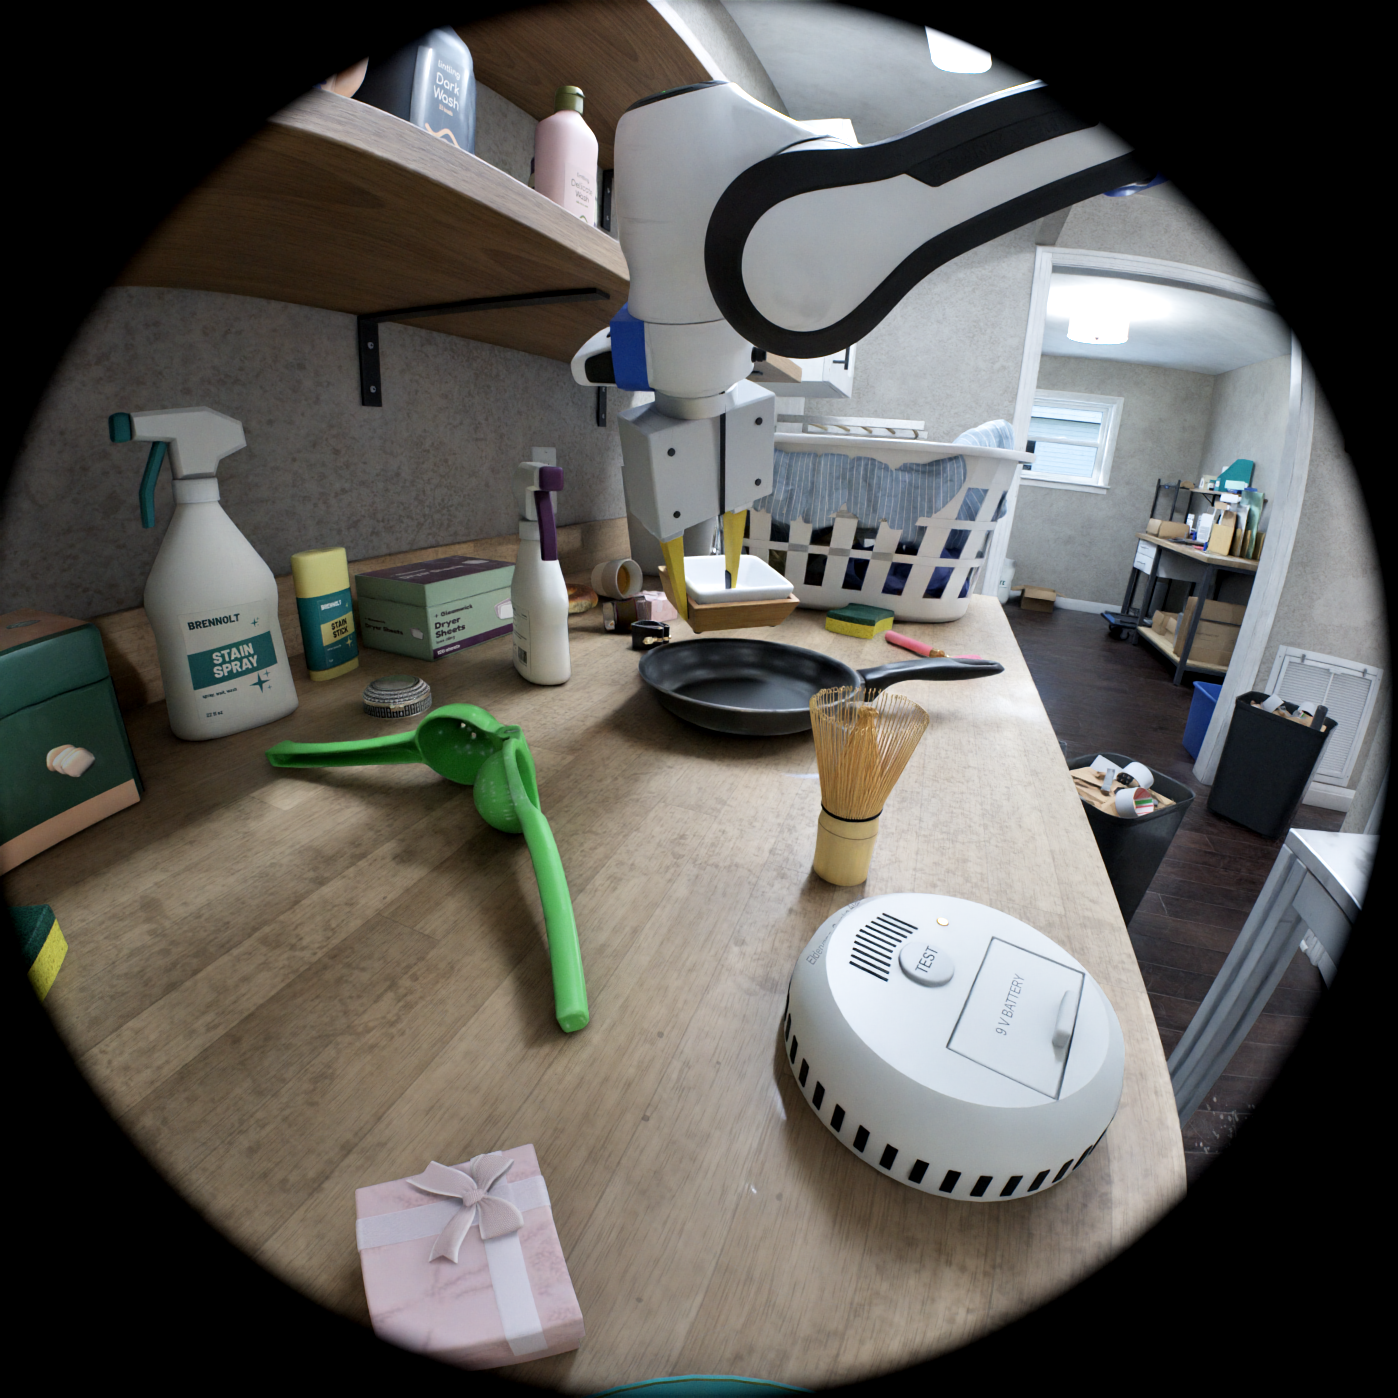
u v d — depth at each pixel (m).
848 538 0.904
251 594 0.460
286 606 0.641
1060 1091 0.182
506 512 0.986
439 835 0.369
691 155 0.315
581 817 0.396
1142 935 1.688
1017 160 0.232
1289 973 1.485
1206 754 2.605
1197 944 1.640
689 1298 0.157
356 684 0.591
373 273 0.489
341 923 0.294
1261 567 2.324
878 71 1.546
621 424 0.465
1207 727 2.736
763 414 0.475
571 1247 0.169
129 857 0.321
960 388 2.509
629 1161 0.197
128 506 0.482
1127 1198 0.176
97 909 0.278
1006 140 0.226
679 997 0.266
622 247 0.373
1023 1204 0.181
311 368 0.621
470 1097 0.215
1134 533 5.686
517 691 0.594
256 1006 0.241
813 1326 0.149
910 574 0.895
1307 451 2.030
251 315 0.543
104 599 0.478
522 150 0.827
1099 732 3.125
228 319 0.523
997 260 2.288
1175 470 5.363
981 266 2.318
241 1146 0.183
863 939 0.249
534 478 0.537
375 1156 0.190
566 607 0.594
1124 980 0.276
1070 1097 0.180
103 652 0.340
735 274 0.286
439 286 0.542
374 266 0.469
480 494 0.921
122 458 0.467
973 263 2.326
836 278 0.275
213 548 0.432
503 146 0.790
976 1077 0.188
